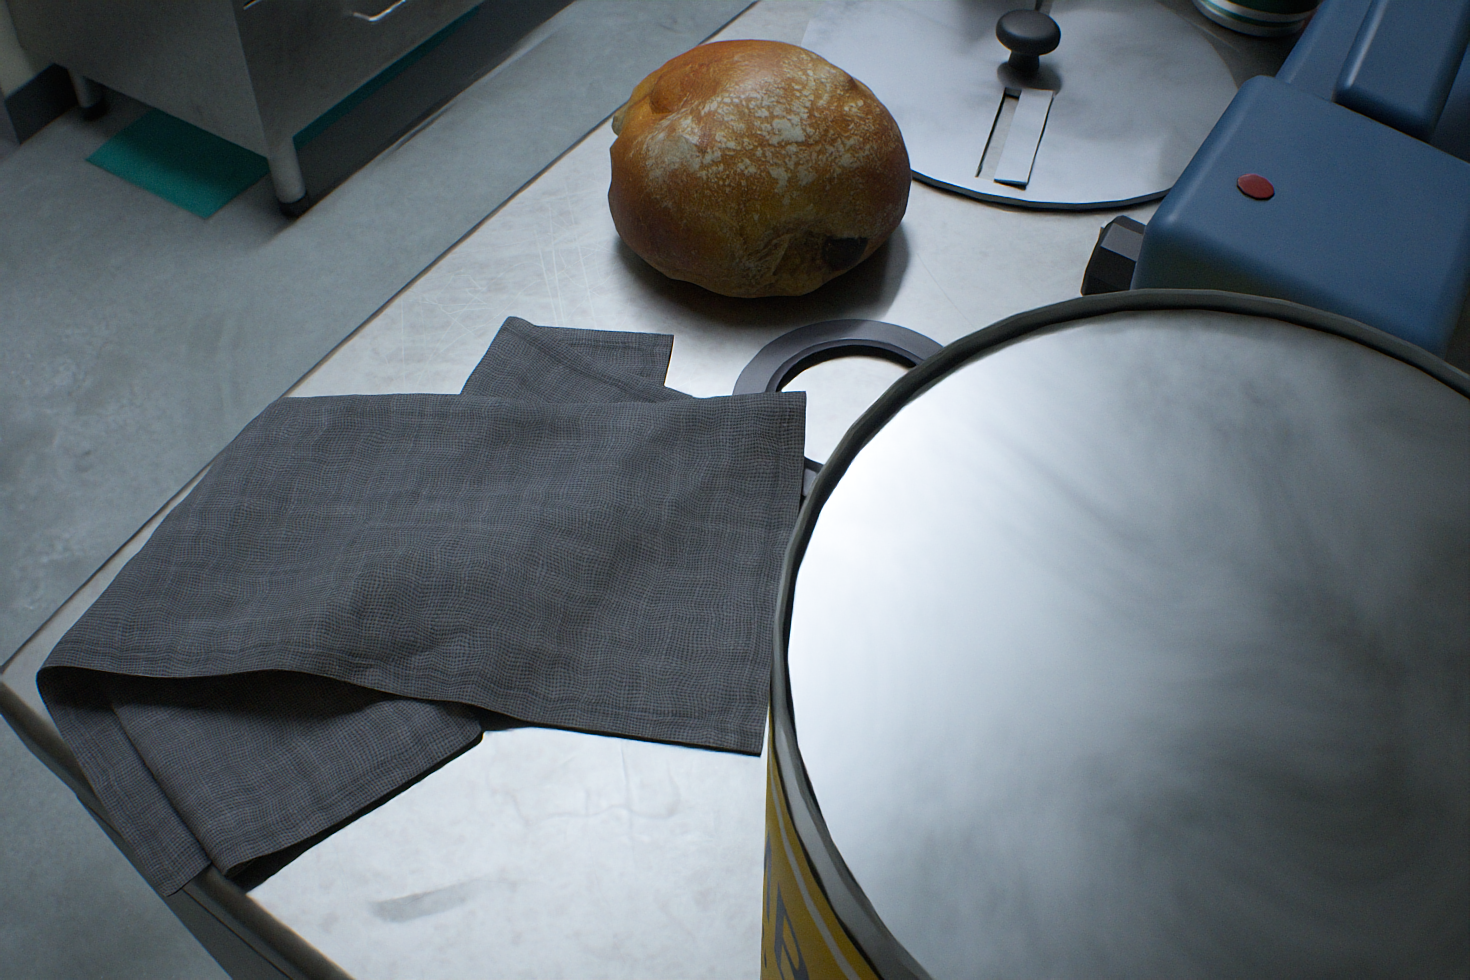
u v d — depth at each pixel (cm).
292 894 33.0
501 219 48.7
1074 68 54.5
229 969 48.0
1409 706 19.6
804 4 57.8
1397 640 20.3
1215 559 21.3
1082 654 20.2
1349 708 19.6
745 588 38.9
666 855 34.0
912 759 19.1
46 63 194.2
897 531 21.5
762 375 43.7
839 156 43.6
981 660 20.1
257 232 181.6
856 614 20.6
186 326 170.3
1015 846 18.3
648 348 44.5
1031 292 46.6
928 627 20.4
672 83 45.0
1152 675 19.9
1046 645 20.3
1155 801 18.7
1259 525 21.7
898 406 23.4
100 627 35.8
